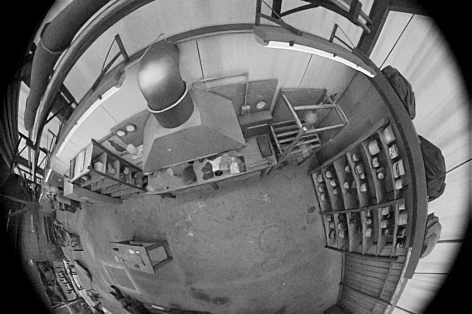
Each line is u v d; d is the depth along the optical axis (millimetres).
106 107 773
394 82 326
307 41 382
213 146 1094
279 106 1628
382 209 827
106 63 501
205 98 1089
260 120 1609
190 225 2425
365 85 974
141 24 390
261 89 1292
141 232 2281
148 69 498
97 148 1156
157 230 2340
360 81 1037
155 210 2493
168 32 615
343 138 1874
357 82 1108
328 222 2243
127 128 1141
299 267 2043
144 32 489
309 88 1399
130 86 762
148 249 1541
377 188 950
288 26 384
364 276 826
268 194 2644
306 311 1307
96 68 446
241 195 2642
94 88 288
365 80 927
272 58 945
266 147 1979
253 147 1993
